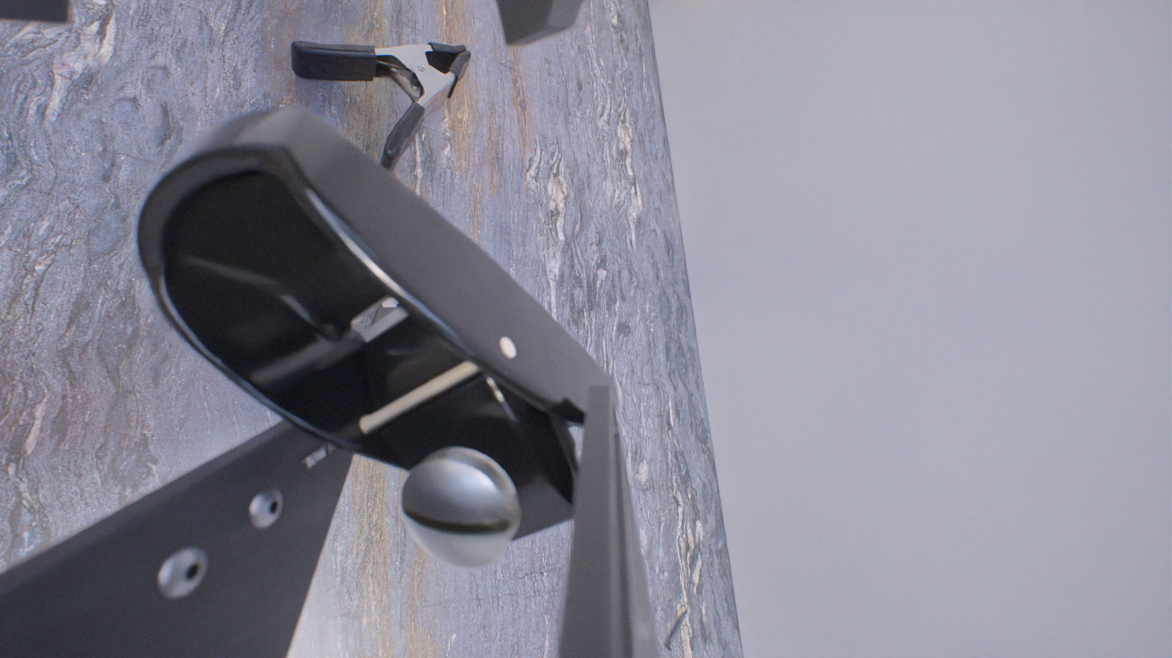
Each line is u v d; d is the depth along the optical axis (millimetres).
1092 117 284
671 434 499
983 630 311
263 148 59
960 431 329
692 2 611
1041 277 299
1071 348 284
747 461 484
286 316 88
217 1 368
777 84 485
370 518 330
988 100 329
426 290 68
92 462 264
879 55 397
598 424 77
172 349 296
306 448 85
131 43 329
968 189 336
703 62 584
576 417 94
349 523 322
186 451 287
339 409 89
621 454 88
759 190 495
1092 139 283
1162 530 250
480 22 510
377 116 415
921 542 345
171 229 67
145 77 328
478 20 509
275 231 76
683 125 609
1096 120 282
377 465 341
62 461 258
